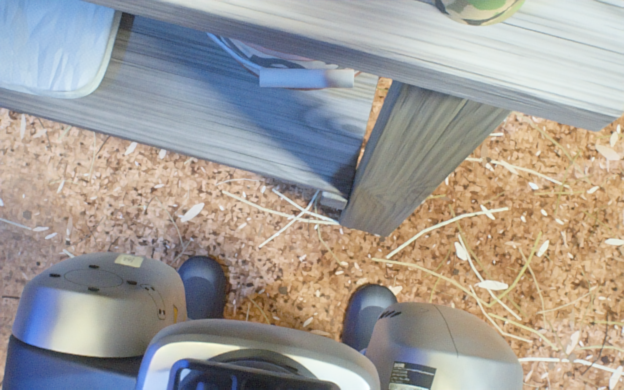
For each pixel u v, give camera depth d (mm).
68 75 1017
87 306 551
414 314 631
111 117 1046
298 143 1045
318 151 1044
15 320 569
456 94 448
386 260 1263
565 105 421
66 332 544
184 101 1050
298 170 1040
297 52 448
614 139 1296
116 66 1055
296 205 1273
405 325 604
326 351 495
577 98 418
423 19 422
